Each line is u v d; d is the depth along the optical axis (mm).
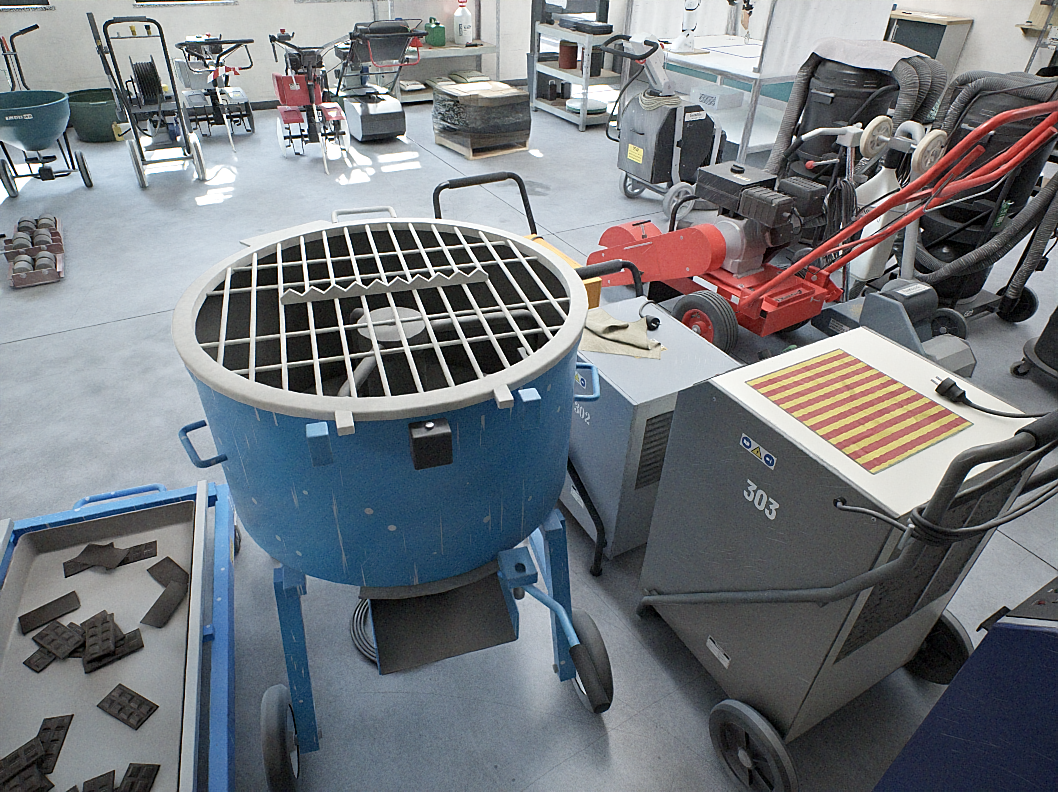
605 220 4463
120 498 2270
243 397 1003
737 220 2891
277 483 1119
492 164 5412
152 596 1793
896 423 1276
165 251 3905
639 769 1584
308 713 1449
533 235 2571
